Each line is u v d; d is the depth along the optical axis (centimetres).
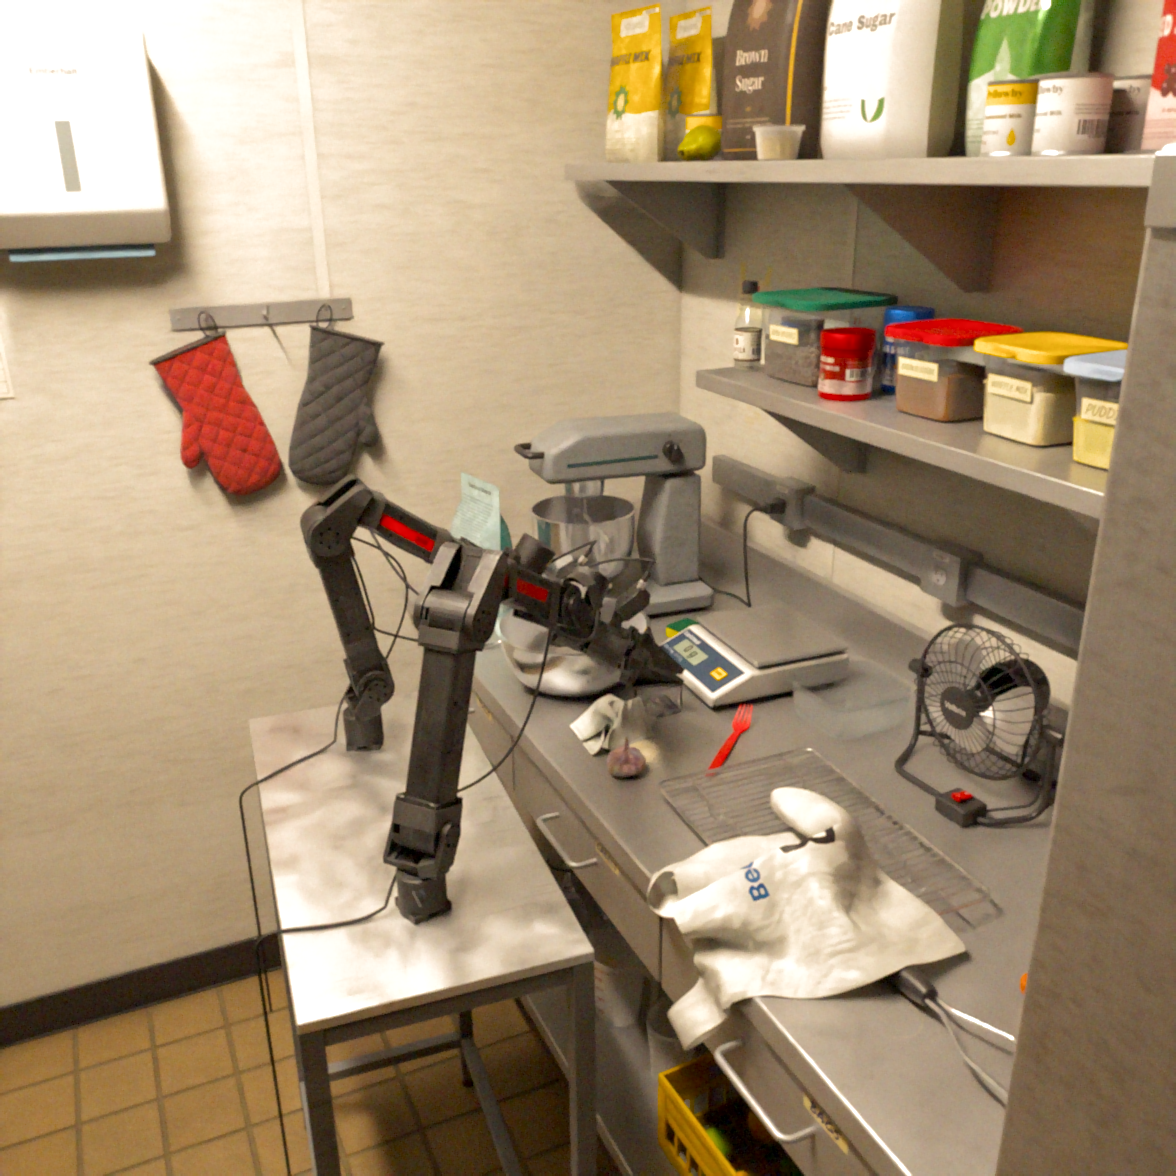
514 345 236.4
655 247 242.7
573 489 216.8
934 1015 118.9
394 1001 122.9
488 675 199.8
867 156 157.8
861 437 155.0
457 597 132.5
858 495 202.8
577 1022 133.1
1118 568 51.1
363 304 220.3
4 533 206.3
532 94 221.0
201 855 244.1
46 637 215.5
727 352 235.5
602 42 223.4
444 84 213.3
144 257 201.3
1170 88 110.3
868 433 153.5
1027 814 151.8
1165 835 51.1
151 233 191.2
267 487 224.1
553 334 239.3
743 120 178.2
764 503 216.1
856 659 204.1
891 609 199.4
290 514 227.8
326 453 222.2
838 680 192.5
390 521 165.0
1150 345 47.7
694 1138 170.6
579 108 225.8
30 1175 208.0
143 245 193.9
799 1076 115.3
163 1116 220.8
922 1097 108.5
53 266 195.7
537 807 183.9
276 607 233.0
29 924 232.7
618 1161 182.7
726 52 180.0
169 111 195.5
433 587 136.6
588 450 211.5
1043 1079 61.2
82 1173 208.5
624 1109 190.5
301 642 237.8
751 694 186.2
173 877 243.0
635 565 241.1
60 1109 222.5
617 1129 186.6
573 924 134.7
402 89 210.5
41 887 231.2
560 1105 221.8
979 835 150.4
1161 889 51.9
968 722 153.9
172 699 230.0
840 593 208.4
